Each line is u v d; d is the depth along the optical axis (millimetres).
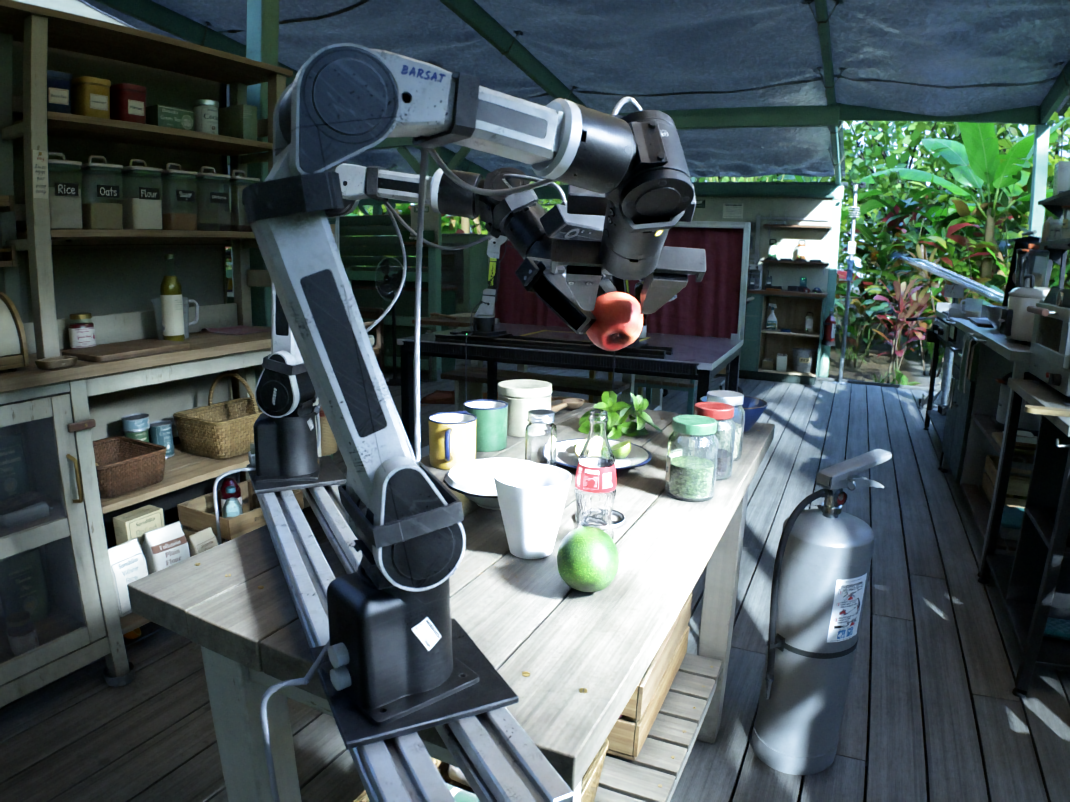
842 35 3727
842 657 1432
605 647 639
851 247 6439
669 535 908
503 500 814
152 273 2190
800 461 4032
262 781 790
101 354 1642
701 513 989
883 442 4485
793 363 6762
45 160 1536
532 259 763
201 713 1659
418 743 443
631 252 600
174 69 2055
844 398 5973
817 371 6531
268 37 2372
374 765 419
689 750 1332
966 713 1667
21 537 1475
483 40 4337
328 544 857
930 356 9485
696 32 3864
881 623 2166
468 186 546
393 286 6122
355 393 430
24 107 1491
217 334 2231
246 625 655
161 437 2100
